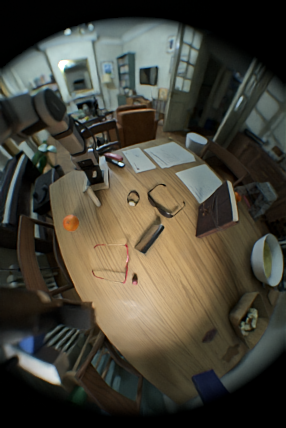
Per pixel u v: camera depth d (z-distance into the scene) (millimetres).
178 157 552
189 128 2391
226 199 229
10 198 503
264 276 192
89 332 679
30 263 260
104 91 2237
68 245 362
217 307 253
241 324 177
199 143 1228
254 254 270
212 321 229
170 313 266
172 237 375
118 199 437
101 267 335
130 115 957
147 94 2022
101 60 1107
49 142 2278
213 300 268
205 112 2019
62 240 369
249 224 386
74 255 348
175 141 642
